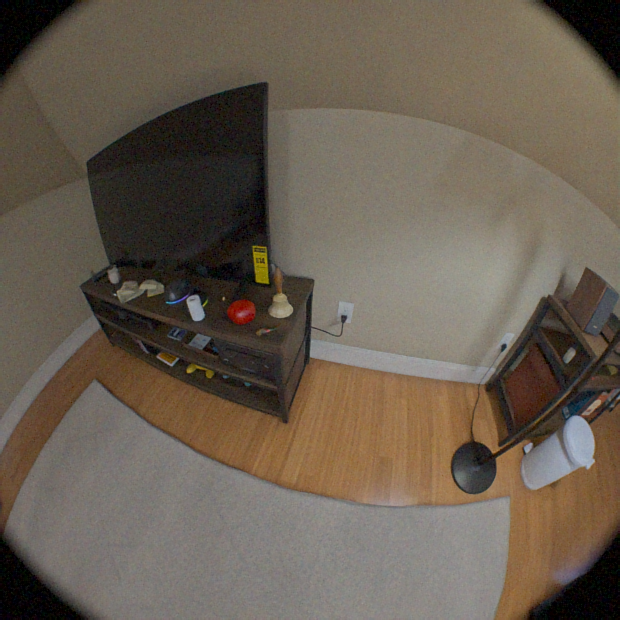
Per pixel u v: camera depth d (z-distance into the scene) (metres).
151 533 0.383
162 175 0.576
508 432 0.668
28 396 0.560
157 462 0.657
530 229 0.544
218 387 0.955
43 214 0.627
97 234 1.158
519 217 0.543
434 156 0.554
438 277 0.801
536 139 0.306
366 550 0.439
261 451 0.793
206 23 0.189
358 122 0.560
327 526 0.534
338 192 0.728
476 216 0.617
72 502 0.299
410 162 0.594
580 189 0.319
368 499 0.622
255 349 0.638
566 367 0.454
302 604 0.249
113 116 0.459
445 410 0.932
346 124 0.574
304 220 0.825
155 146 0.511
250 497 0.616
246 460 0.752
